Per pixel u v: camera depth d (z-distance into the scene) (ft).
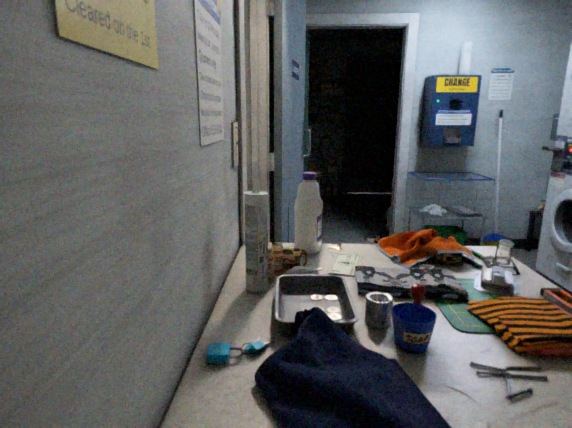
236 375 1.926
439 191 12.704
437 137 11.558
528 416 1.685
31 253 0.840
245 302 2.676
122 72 1.258
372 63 20.449
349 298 2.486
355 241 13.633
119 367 1.265
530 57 11.743
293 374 1.753
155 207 1.559
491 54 11.756
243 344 2.186
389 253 3.598
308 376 1.714
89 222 1.069
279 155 7.021
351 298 2.487
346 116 20.900
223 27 2.908
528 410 1.719
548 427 1.629
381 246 3.755
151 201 1.516
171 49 1.734
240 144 3.637
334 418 1.550
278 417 1.626
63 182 0.949
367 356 1.882
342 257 3.504
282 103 6.830
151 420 1.555
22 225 0.812
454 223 12.920
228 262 3.237
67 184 0.966
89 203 1.068
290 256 3.184
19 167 0.801
